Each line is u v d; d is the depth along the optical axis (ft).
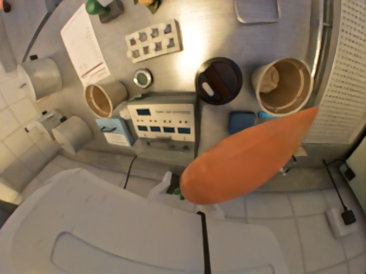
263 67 0.476
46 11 0.451
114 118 1.105
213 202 0.227
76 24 0.577
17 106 1.160
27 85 0.651
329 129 0.533
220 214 0.294
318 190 0.748
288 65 0.410
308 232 0.518
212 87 0.639
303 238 0.503
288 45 0.440
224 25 0.492
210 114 0.891
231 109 0.818
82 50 0.735
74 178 0.176
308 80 0.352
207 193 0.215
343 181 0.620
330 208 0.559
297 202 0.757
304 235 0.517
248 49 0.540
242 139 0.179
